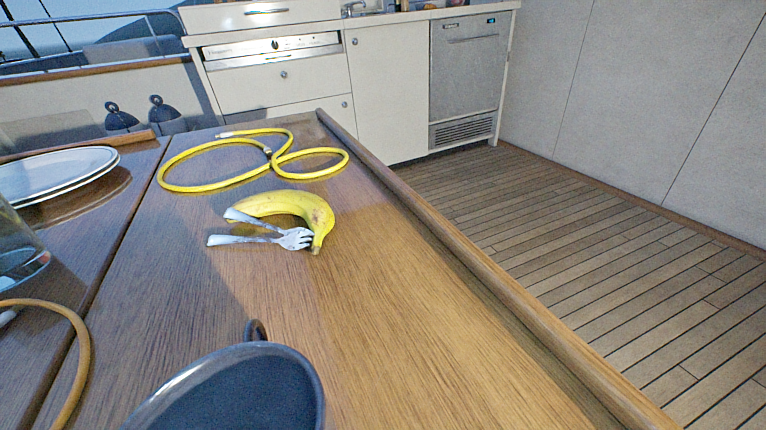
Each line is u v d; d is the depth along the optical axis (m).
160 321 0.262
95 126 1.763
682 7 1.229
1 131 1.622
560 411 0.185
